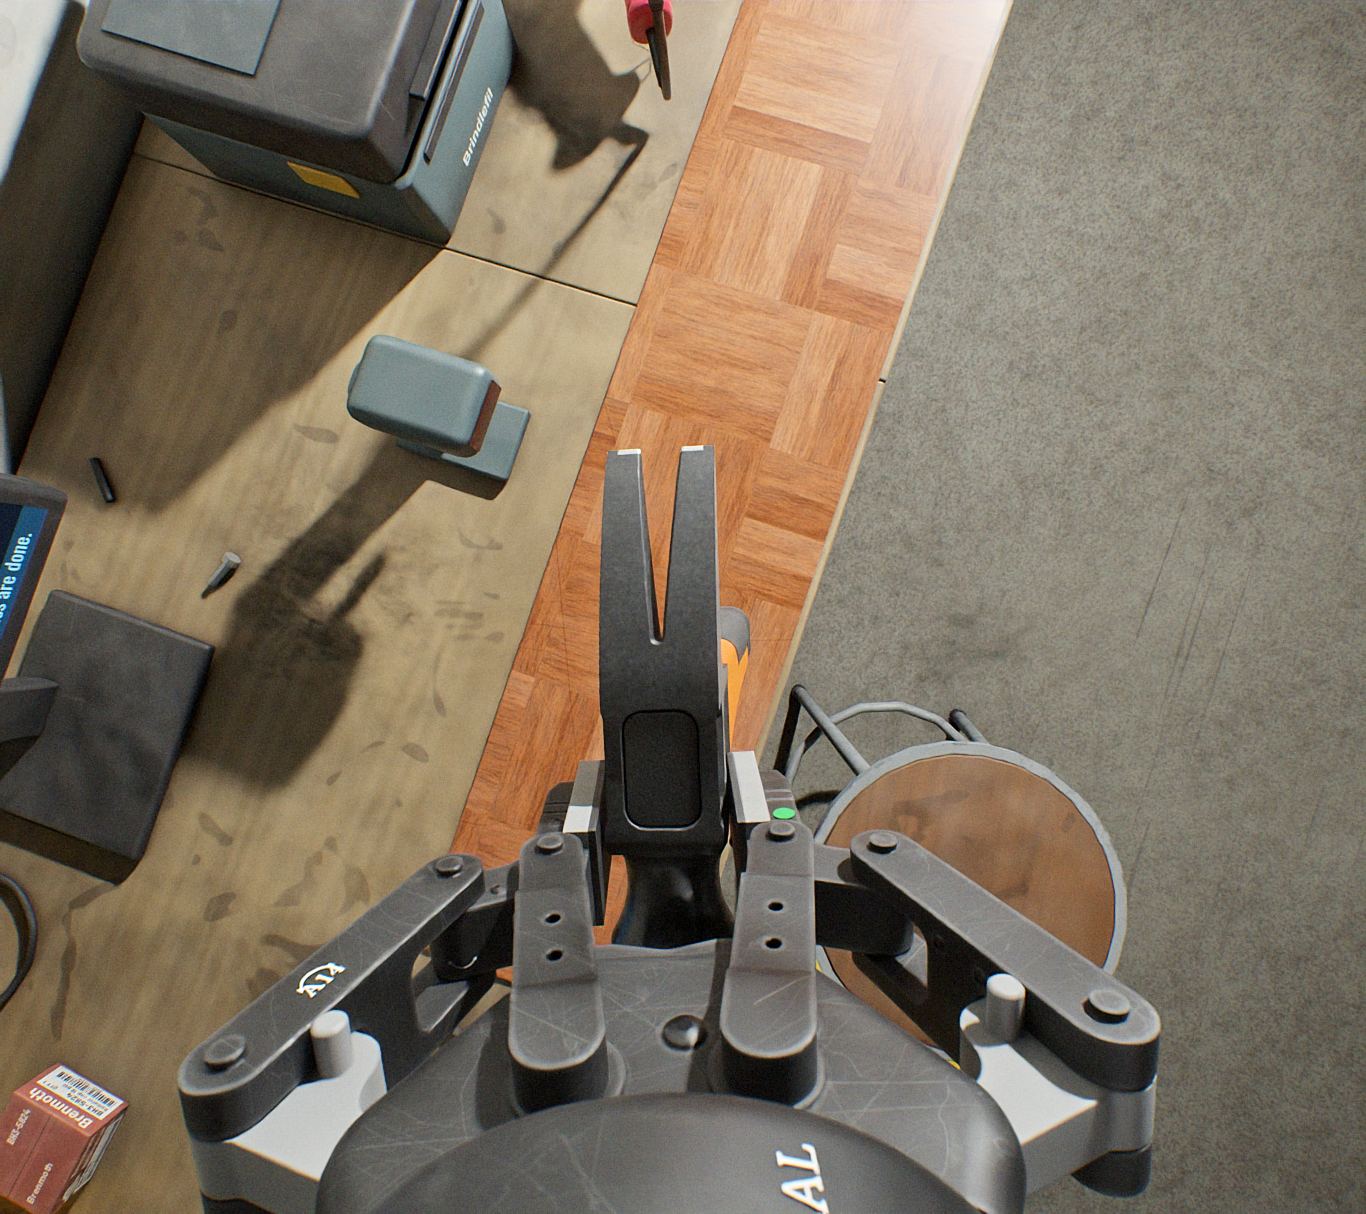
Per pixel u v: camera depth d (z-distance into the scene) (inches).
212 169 28.72
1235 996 59.10
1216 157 62.35
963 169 63.55
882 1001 35.69
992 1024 4.61
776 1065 3.84
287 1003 4.77
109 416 29.41
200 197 29.63
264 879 28.15
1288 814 59.52
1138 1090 4.23
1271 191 61.95
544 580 27.94
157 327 29.48
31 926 28.23
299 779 28.25
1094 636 61.06
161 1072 28.02
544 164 28.85
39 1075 27.42
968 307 62.96
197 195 29.65
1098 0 63.57
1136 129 62.85
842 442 27.53
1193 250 62.09
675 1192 2.47
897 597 62.15
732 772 7.46
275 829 28.21
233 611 28.72
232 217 29.51
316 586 28.58
